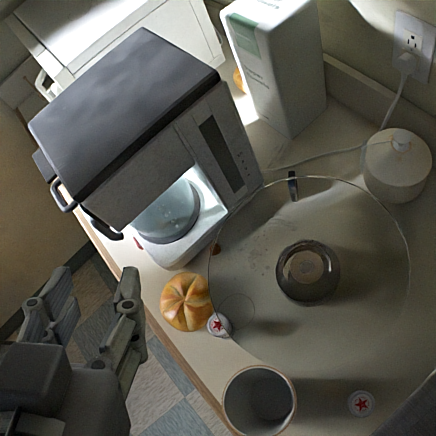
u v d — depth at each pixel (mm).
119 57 508
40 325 239
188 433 1413
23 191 1385
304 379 564
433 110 559
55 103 510
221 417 576
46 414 153
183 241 681
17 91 1085
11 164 1273
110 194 458
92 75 510
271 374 535
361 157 569
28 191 1402
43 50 701
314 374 562
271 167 738
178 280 655
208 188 640
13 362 164
